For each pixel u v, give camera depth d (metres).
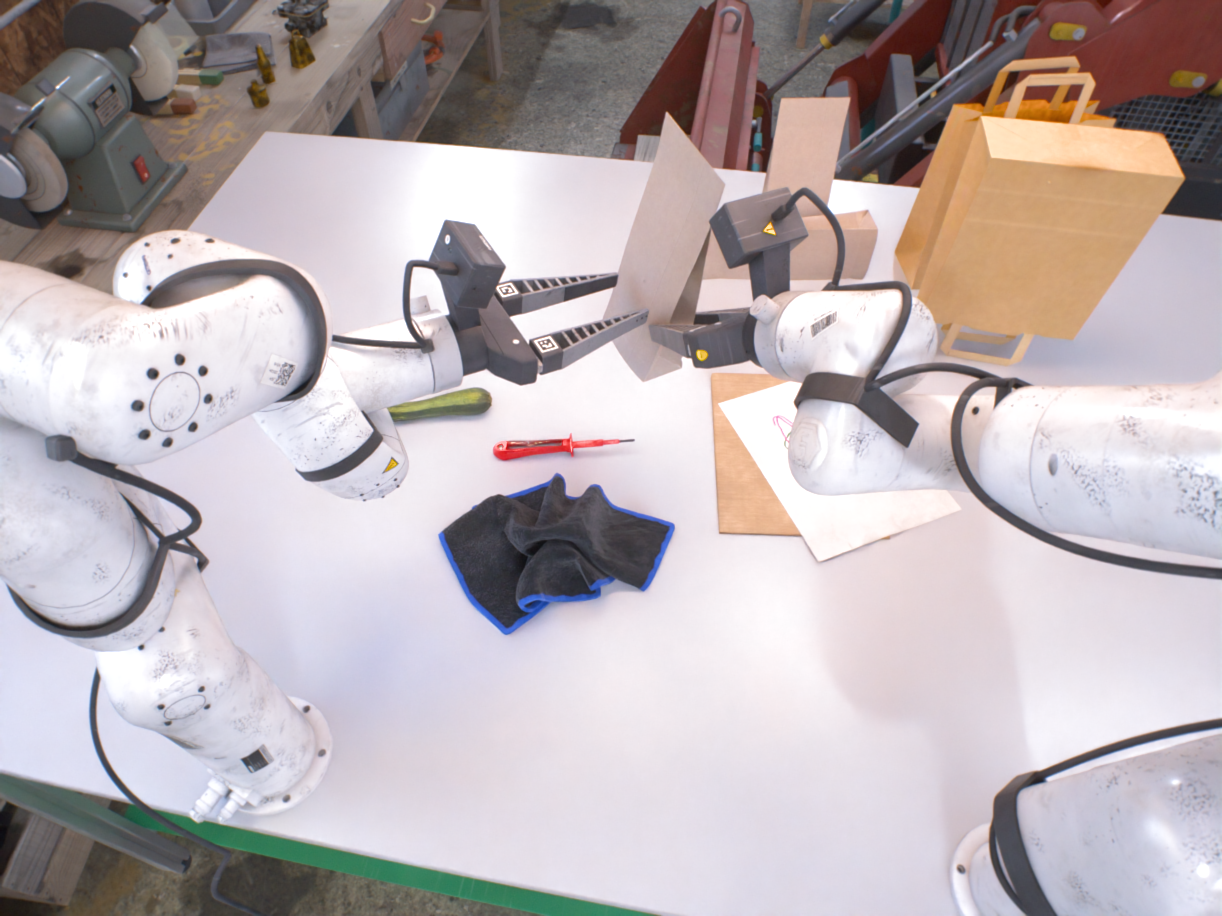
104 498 0.481
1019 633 0.923
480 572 0.972
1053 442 0.414
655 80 2.932
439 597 0.964
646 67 3.563
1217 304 1.262
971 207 0.972
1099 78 1.588
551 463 1.085
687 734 0.859
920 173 1.855
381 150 1.562
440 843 0.796
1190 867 0.400
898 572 0.975
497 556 0.973
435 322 0.721
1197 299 1.270
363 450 0.683
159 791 0.828
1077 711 0.865
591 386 1.170
